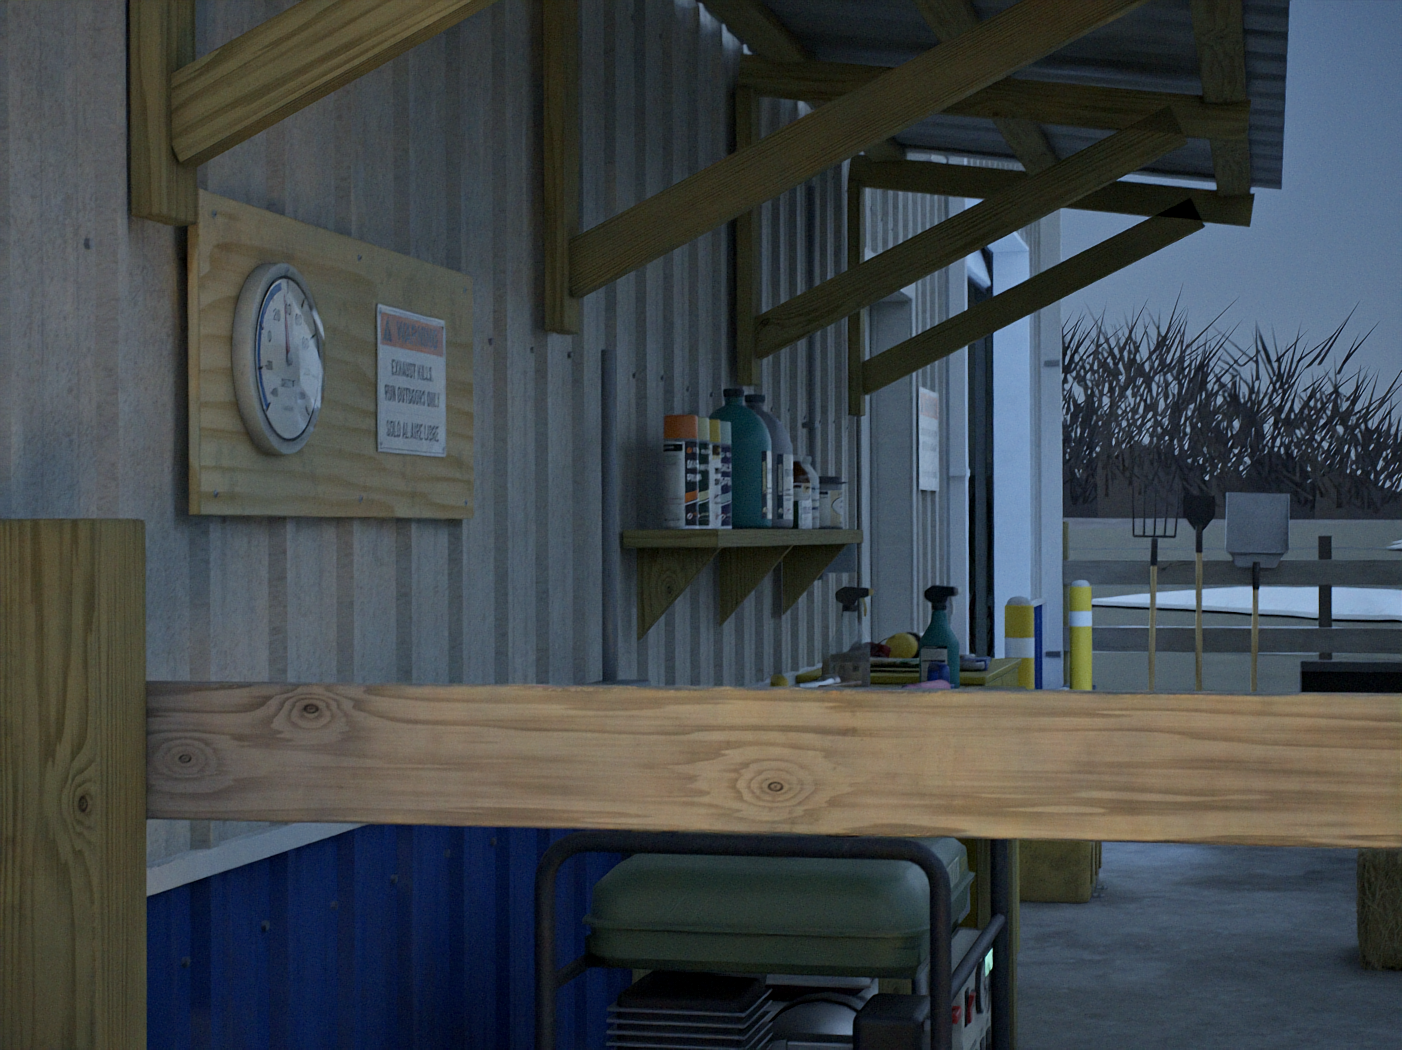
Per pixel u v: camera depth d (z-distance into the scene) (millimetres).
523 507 4097
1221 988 6914
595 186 4547
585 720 2316
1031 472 12849
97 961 2313
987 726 2230
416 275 3477
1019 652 9486
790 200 6392
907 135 6836
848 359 7141
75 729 2315
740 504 5068
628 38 4777
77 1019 2314
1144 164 5473
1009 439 12654
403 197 3502
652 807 2302
